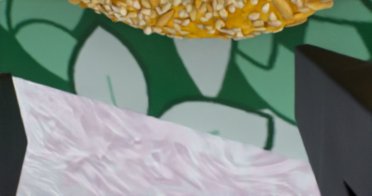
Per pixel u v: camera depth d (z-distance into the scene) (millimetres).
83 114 261
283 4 184
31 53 252
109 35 233
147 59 232
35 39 247
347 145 71
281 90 219
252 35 198
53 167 284
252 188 249
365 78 71
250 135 233
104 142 265
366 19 195
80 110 261
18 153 89
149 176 266
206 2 197
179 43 224
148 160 261
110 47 236
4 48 256
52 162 283
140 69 236
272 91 220
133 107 247
